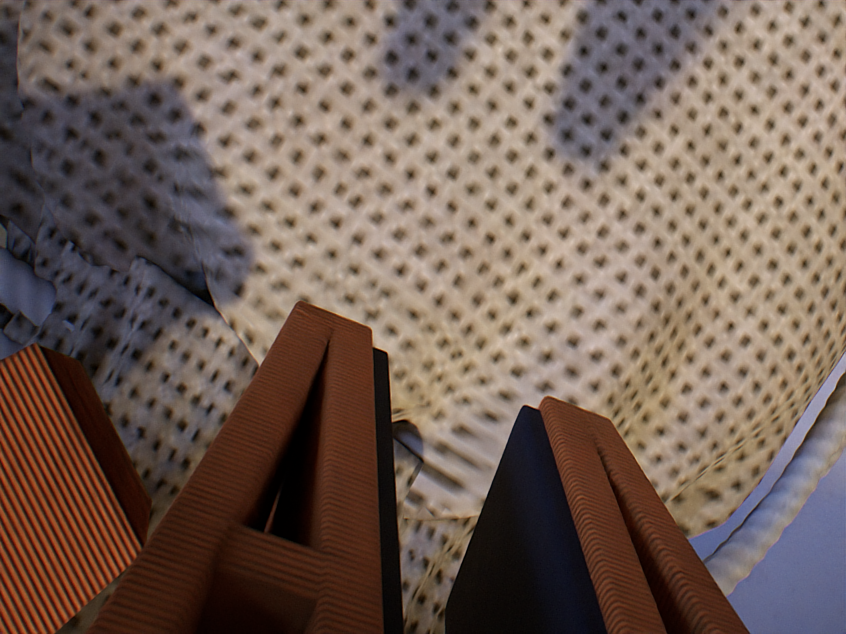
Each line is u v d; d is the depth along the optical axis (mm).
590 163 93
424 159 89
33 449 69
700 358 100
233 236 87
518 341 93
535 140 92
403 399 90
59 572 68
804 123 100
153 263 89
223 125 87
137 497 72
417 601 91
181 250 90
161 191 89
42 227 89
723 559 105
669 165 95
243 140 86
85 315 87
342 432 50
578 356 93
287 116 86
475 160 90
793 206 101
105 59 86
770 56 99
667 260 95
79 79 86
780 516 107
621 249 94
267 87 86
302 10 87
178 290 88
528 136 92
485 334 92
